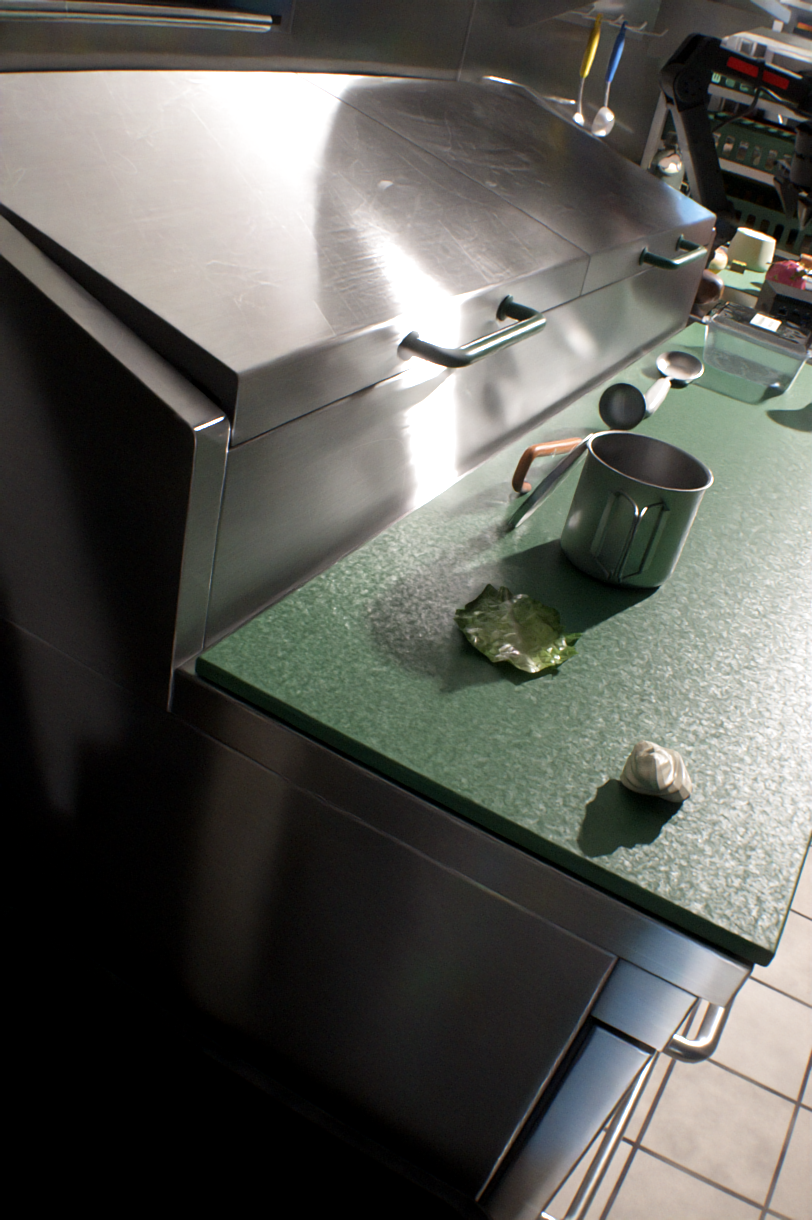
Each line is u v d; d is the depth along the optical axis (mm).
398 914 623
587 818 570
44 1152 959
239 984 740
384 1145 742
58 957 776
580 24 1827
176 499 573
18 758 761
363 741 589
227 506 607
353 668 646
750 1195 1302
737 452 1112
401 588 736
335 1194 726
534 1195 686
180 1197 852
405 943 631
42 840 793
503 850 560
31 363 587
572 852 546
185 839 697
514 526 830
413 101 1196
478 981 613
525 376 989
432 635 694
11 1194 1014
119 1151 871
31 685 714
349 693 624
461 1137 691
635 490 750
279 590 717
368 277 731
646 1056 576
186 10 350
